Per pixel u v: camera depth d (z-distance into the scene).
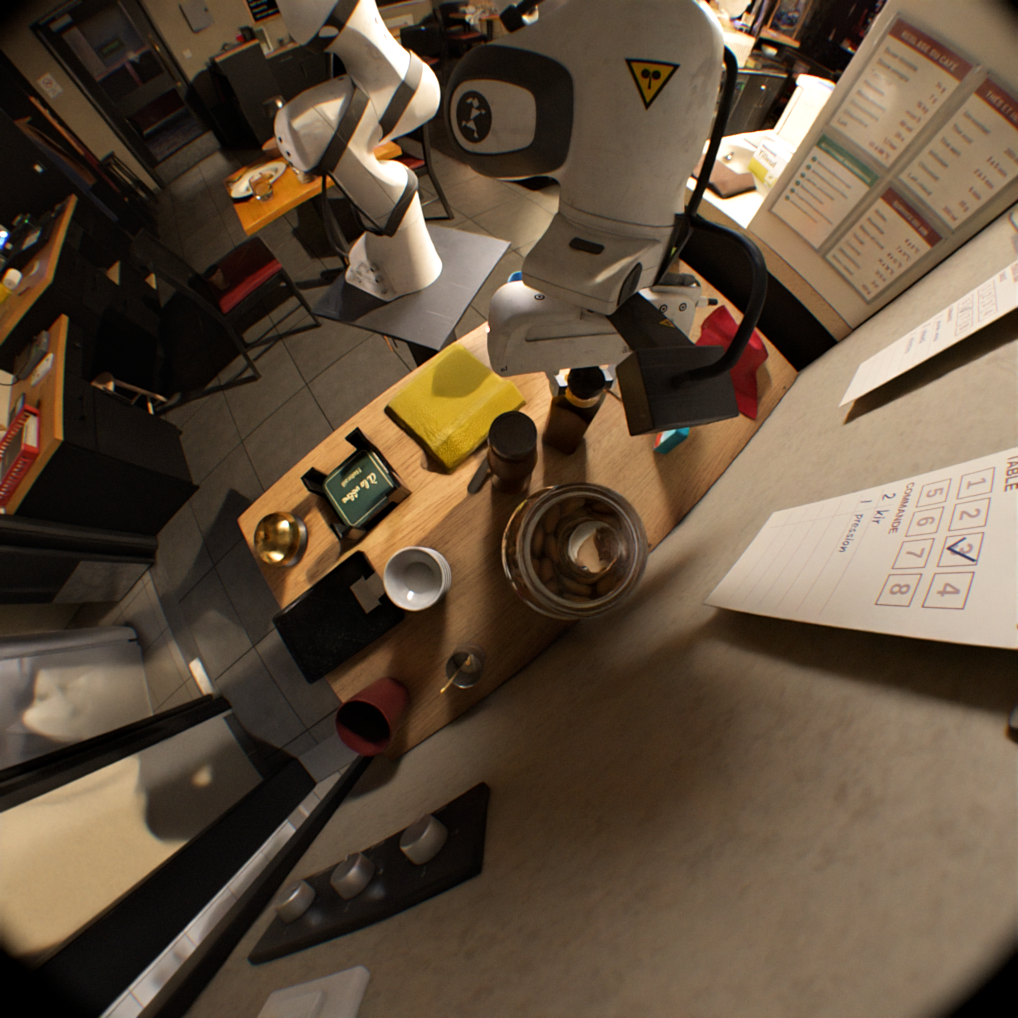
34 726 0.485
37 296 0.639
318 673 0.390
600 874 0.082
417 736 0.375
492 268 0.624
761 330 0.570
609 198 0.154
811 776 0.064
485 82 0.119
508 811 0.154
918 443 0.127
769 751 0.085
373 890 0.120
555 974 0.050
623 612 0.335
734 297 0.574
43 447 0.602
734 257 0.511
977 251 0.153
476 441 0.465
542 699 0.281
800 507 0.181
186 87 1.634
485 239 0.648
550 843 0.112
